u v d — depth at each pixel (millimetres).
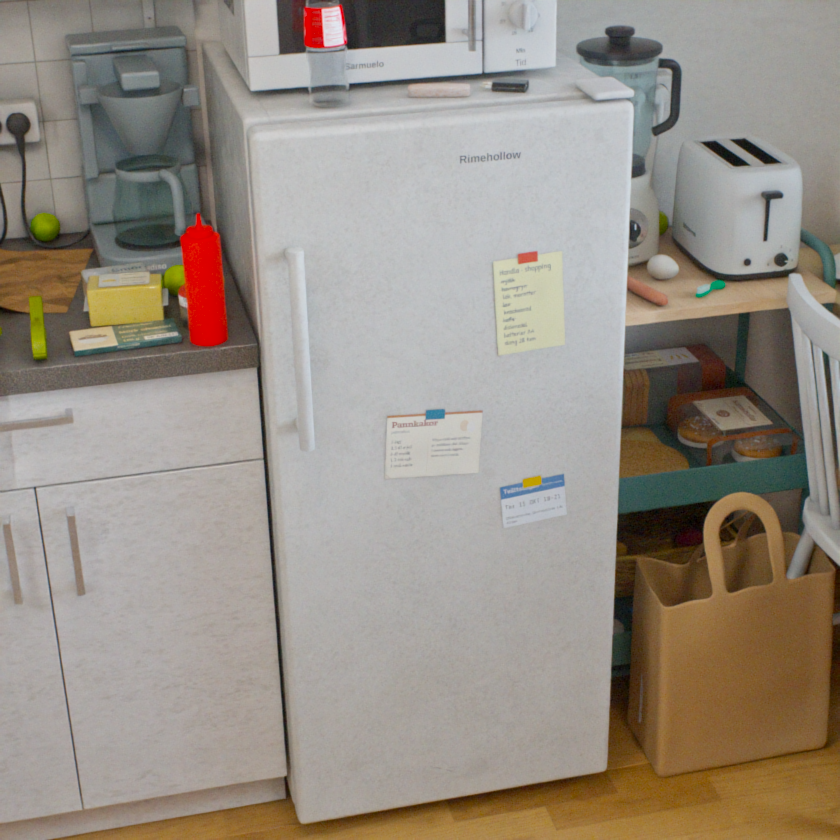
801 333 2499
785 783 2703
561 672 2556
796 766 2744
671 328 3065
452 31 2217
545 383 2314
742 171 2572
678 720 2671
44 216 2624
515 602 2473
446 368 2264
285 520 2309
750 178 2565
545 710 2583
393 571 2393
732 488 2718
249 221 2177
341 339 2204
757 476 2719
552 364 2303
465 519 2384
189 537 2351
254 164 2068
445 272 2198
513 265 2217
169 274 2367
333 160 2088
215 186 2631
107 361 2175
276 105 2167
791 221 2607
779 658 2675
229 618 2430
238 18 2220
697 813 2637
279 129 2064
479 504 2378
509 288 2231
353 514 2332
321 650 2425
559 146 2157
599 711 2611
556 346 2291
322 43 2100
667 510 3169
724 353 3119
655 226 2709
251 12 2139
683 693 2648
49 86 2573
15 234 2666
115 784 2514
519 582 2458
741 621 2621
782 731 2743
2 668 2372
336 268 2156
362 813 2587
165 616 2401
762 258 2622
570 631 2524
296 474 2280
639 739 2799
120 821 2629
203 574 2384
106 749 2480
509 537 2417
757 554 2804
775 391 3188
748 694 2684
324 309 2178
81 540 2310
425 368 2256
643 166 2682
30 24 2524
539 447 2359
